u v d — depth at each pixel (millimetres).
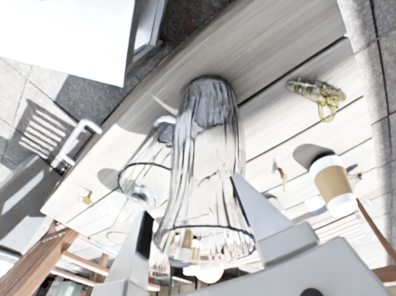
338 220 647
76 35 323
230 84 250
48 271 505
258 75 240
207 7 607
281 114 275
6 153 1172
